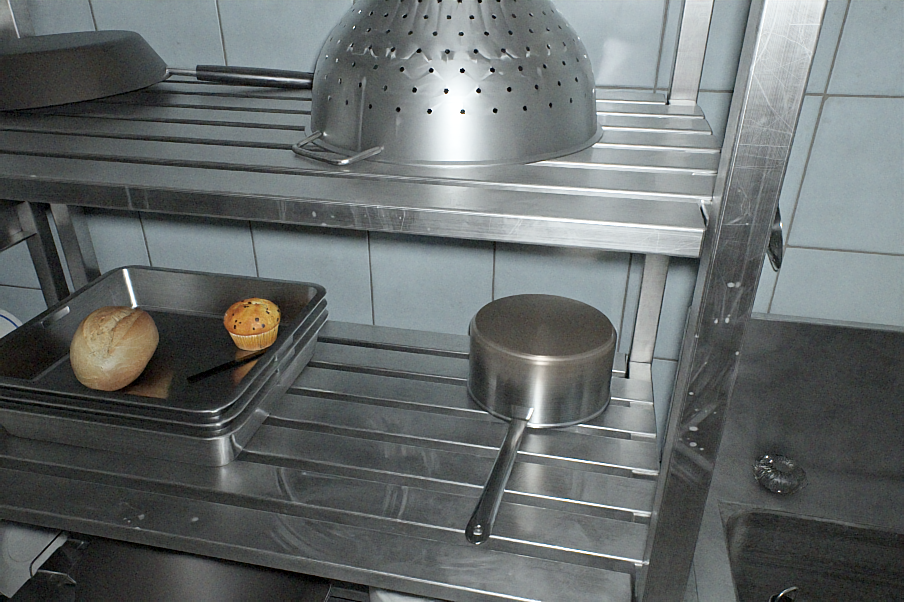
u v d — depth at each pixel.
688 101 0.821
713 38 0.831
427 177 0.539
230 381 0.889
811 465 1.050
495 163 0.564
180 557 0.980
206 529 0.714
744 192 0.421
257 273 1.137
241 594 0.997
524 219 0.463
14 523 1.274
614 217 0.457
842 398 0.988
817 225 0.907
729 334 0.467
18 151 0.611
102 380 0.843
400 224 0.485
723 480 1.026
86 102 0.788
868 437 1.008
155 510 0.738
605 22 0.849
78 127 0.680
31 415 0.809
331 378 0.963
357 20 0.592
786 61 0.383
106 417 0.777
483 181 0.531
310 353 0.991
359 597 1.126
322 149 0.622
